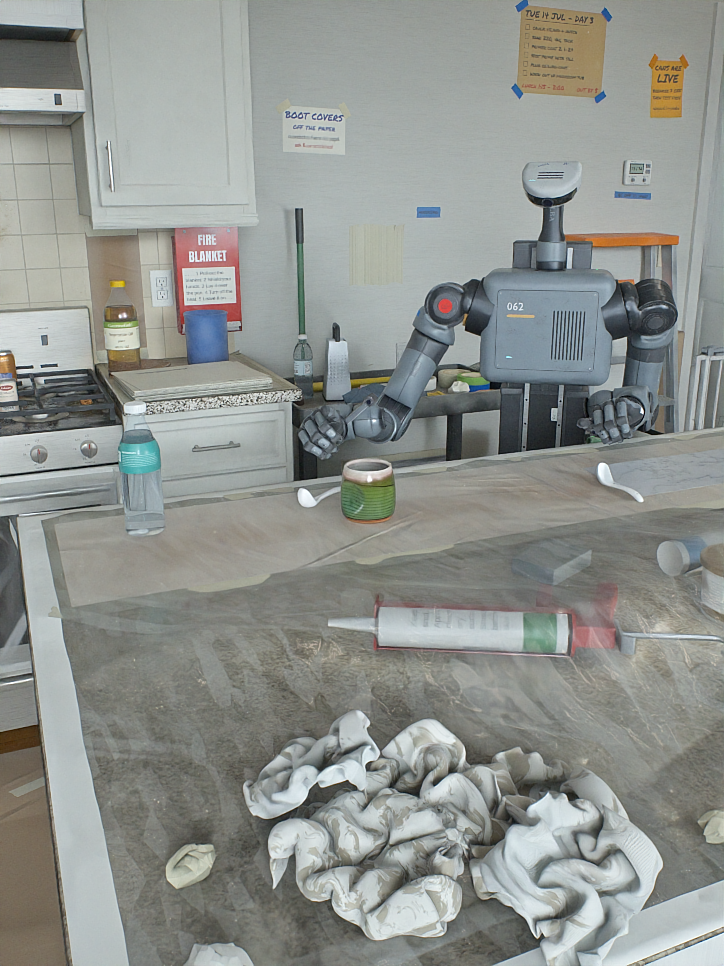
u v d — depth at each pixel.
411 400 2.034
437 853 0.640
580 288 1.884
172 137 2.383
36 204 2.611
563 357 1.934
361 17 2.823
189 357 2.733
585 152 3.273
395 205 3.049
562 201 1.841
